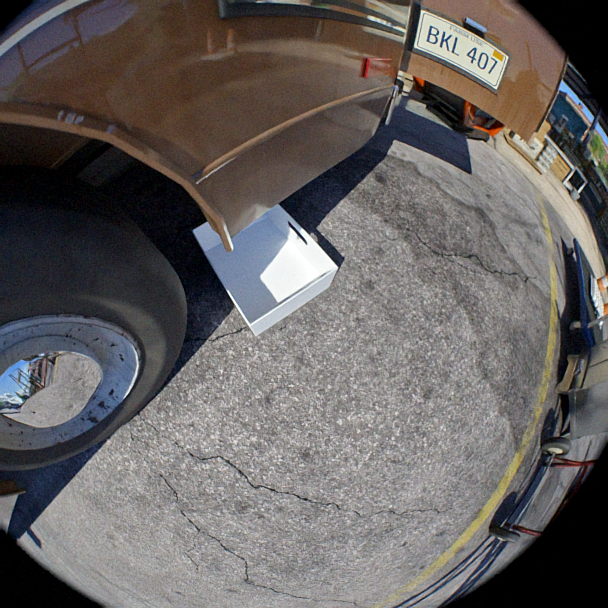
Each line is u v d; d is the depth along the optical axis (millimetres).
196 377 542
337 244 700
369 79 270
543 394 380
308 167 355
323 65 186
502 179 933
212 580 213
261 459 447
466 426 423
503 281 619
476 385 475
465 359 517
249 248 698
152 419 487
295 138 262
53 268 140
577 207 1049
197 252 704
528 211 815
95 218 176
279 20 107
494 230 730
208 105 142
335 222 738
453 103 1009
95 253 178
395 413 478
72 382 227
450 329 563
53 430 248
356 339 572
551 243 707
